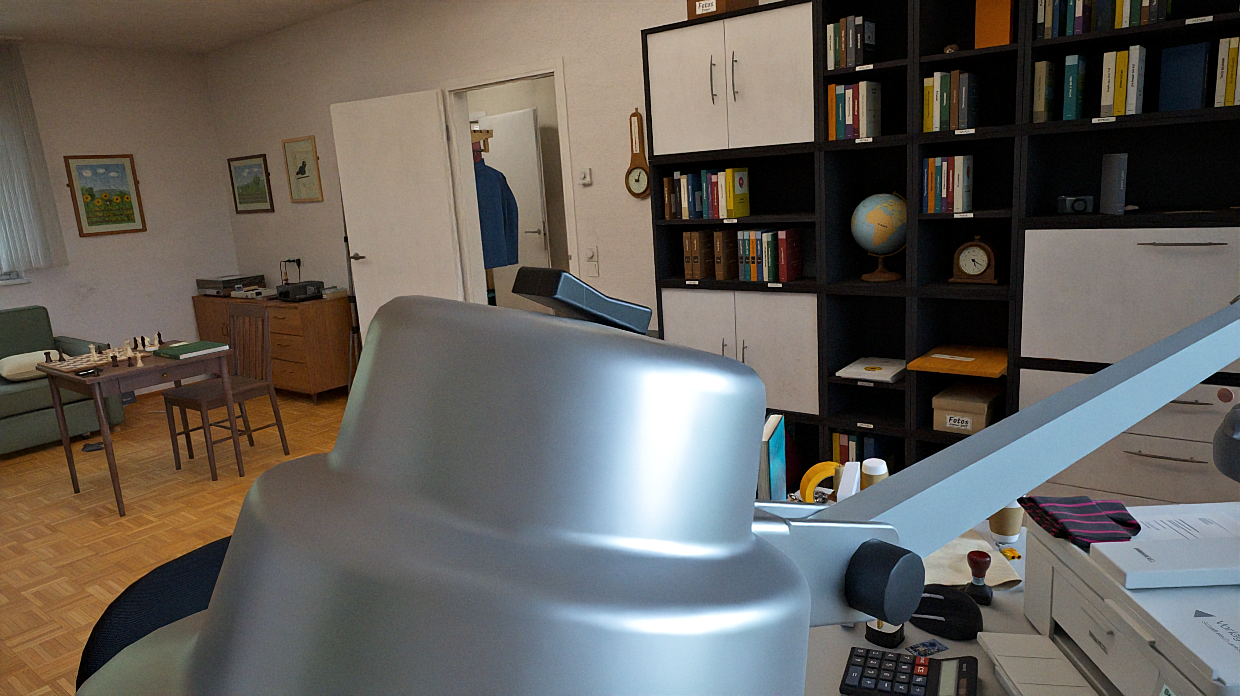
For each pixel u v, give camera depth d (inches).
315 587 3.64
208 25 217.43
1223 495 98.25
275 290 245.22
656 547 4.00
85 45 232.20
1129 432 103.14
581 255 175.67
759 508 6.87
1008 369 110.69
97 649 36.93
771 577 4.39
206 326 256.48
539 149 255.44
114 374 151.67
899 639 46.75
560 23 166.31
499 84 181.18
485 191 215.20
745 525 4.60
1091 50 109.68
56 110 228.07
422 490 3.95
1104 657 39.43
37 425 200.22
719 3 127.32
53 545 144.76
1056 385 107.33
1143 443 102.41
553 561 3.71
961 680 41.59
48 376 165.14
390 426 4.13
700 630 3.68
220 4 195.44
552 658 3.43
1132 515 45.92
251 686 3.70
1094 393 10.16
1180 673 33.59
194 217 259.27
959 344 128.89
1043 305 106.32
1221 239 93.29
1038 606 46.14
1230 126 102.52
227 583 4.15
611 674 3.49
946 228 124.30
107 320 242.25
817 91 119.34
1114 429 10.54
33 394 198.84
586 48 163.51
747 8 123.44
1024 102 102.91
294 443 195.11
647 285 166.19
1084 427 9.91
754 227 147.29
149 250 249.72
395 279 207.12
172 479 175.43
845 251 129.37
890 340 135.79
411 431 4.04
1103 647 39.47
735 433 4.36
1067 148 114.12
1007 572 52.45
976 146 121.41
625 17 156.24
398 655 3.44
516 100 269.55
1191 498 100.39
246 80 244.64
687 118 134.54
